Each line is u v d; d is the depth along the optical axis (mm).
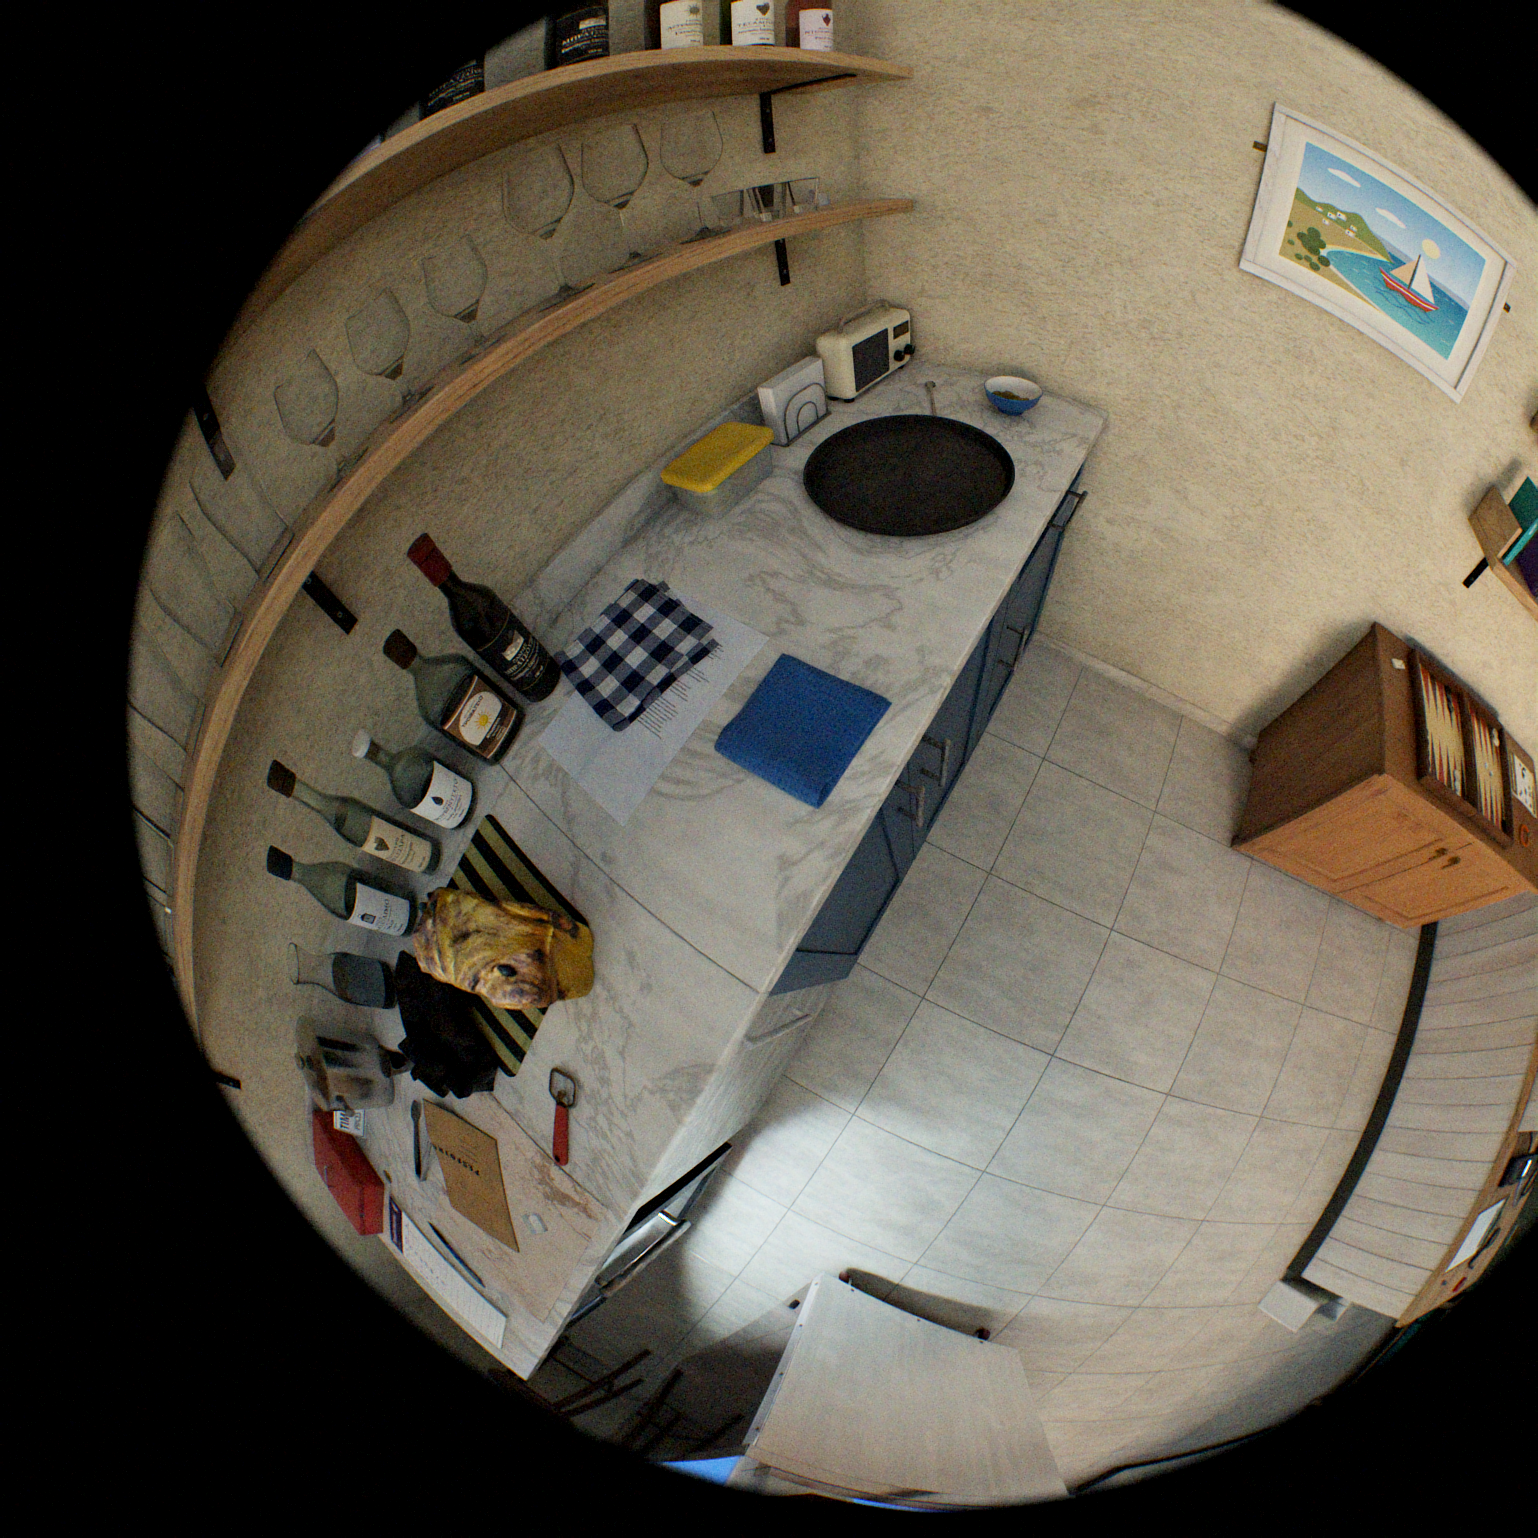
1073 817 1449
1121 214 529
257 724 182
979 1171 963
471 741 467
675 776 530
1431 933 1097
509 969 297
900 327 870
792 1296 646
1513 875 581
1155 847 1400
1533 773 685
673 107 233
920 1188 937
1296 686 1230
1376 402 539
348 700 335
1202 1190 858
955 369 993
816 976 765
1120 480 1059
